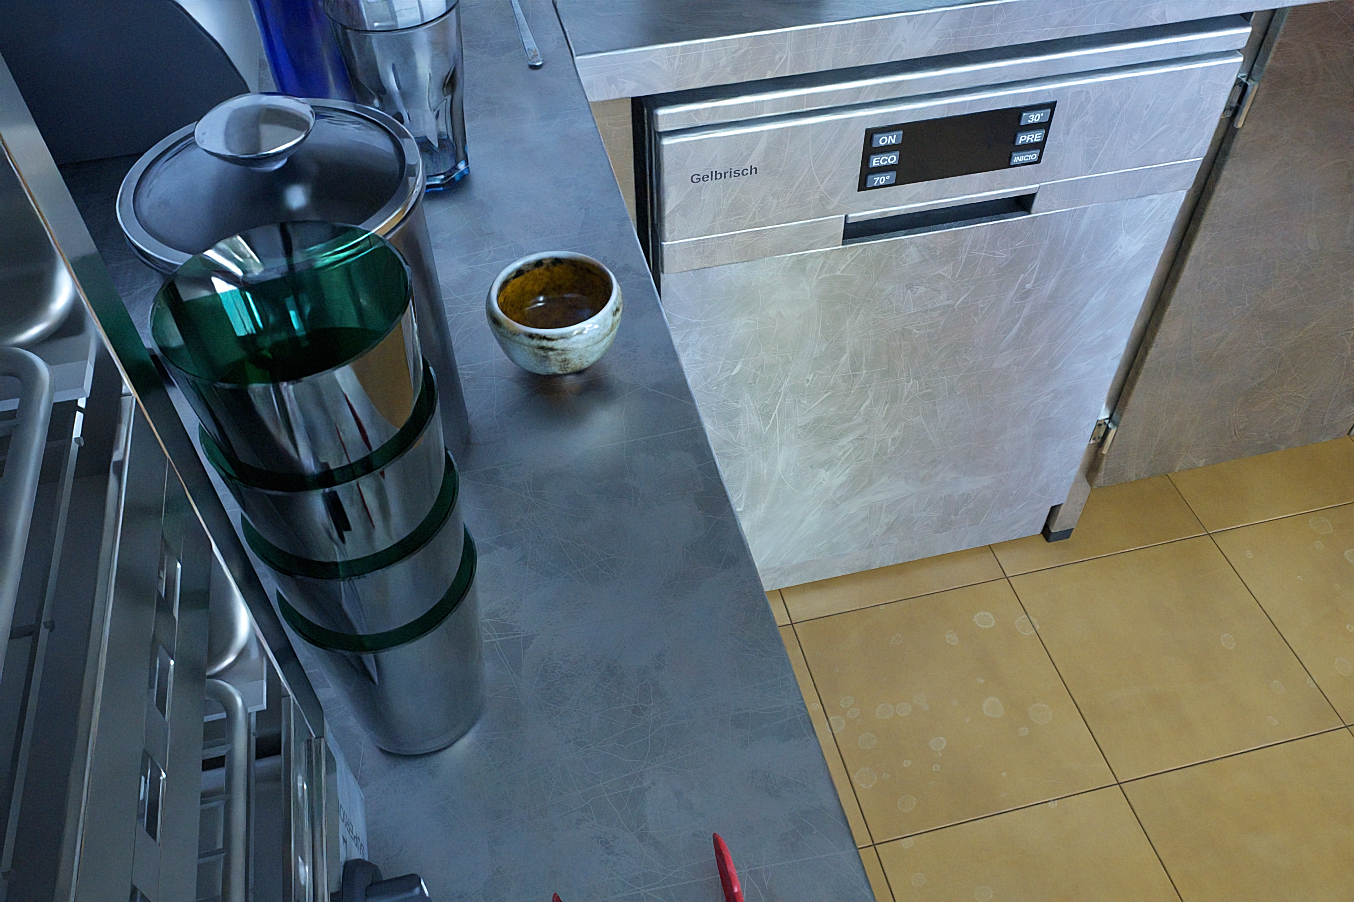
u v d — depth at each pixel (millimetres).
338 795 406
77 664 241
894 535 1558
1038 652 1581
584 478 598
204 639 280
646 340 672
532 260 643
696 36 921
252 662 348
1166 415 1502
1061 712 1517
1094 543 1710
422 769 487
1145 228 1245
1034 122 1082
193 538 287
